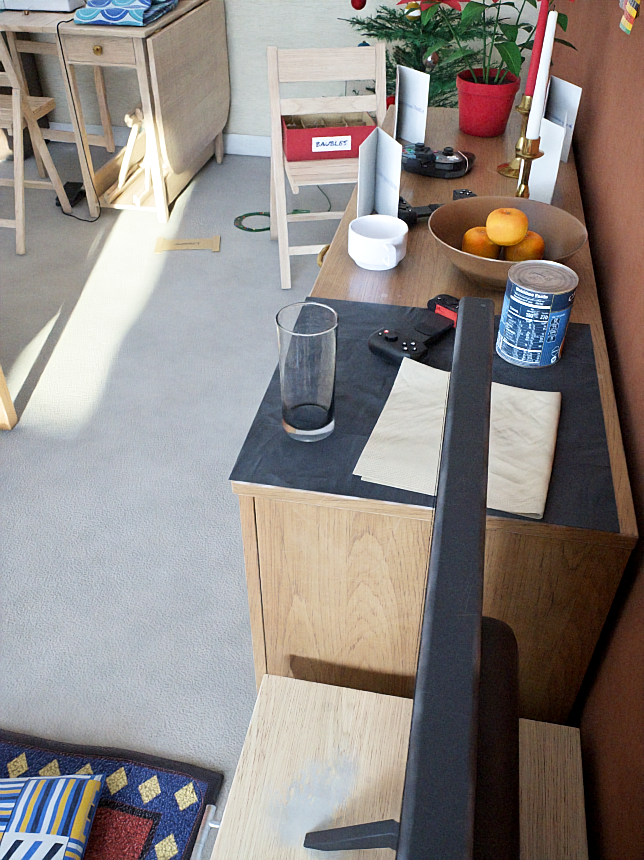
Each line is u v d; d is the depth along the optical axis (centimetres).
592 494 82.6
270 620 100.3
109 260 300.0
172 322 263.9
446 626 31.3
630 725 79.2
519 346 99.8
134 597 171.8
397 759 90.7
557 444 89.0
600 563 82.5
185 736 146.1
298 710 95.6
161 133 299.6
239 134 387.4
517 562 84.8
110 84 384.2
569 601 87.1
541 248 118.3
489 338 48.5
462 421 41.8
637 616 81.5
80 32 281.6
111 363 244.3
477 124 171.0
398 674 102.2
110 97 388.3
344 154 261.1
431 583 33.2
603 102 145.1
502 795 43.7
